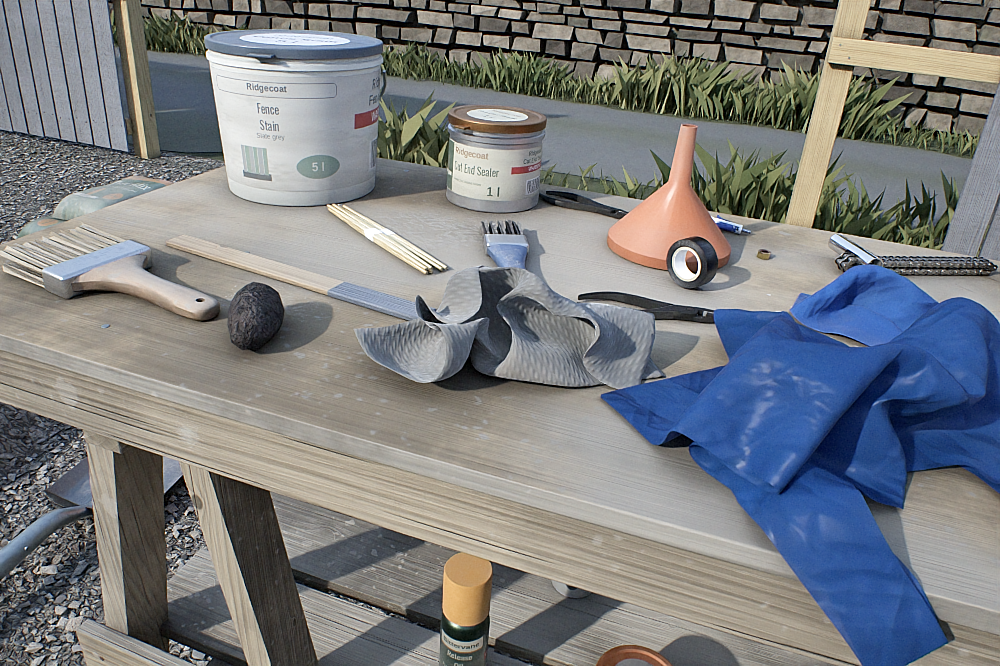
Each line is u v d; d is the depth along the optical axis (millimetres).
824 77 2623
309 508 1170
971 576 421
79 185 3508
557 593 1045
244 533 737
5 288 677
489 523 512
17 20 3829
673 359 639
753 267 855
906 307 711
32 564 1388
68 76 3876
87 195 2833
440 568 1074
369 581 1042
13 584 1340
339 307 687
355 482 541
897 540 446
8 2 3802
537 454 503
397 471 521
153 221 862
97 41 3713
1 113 4157
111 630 878
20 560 1310
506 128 916
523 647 958
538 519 495
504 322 615
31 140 4220
